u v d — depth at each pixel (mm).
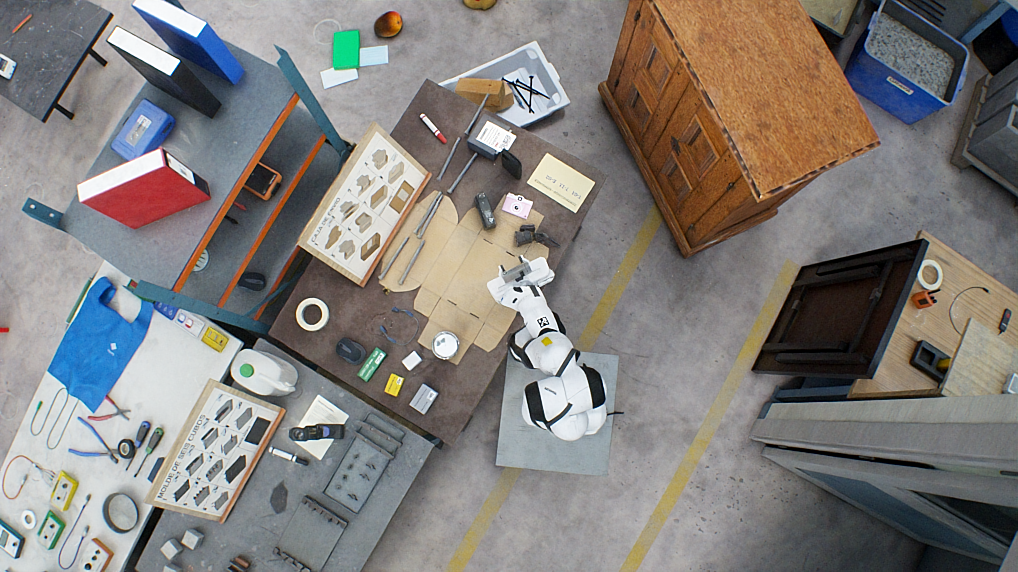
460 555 3199
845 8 3272
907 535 3182
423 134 2670
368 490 2410
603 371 2636
